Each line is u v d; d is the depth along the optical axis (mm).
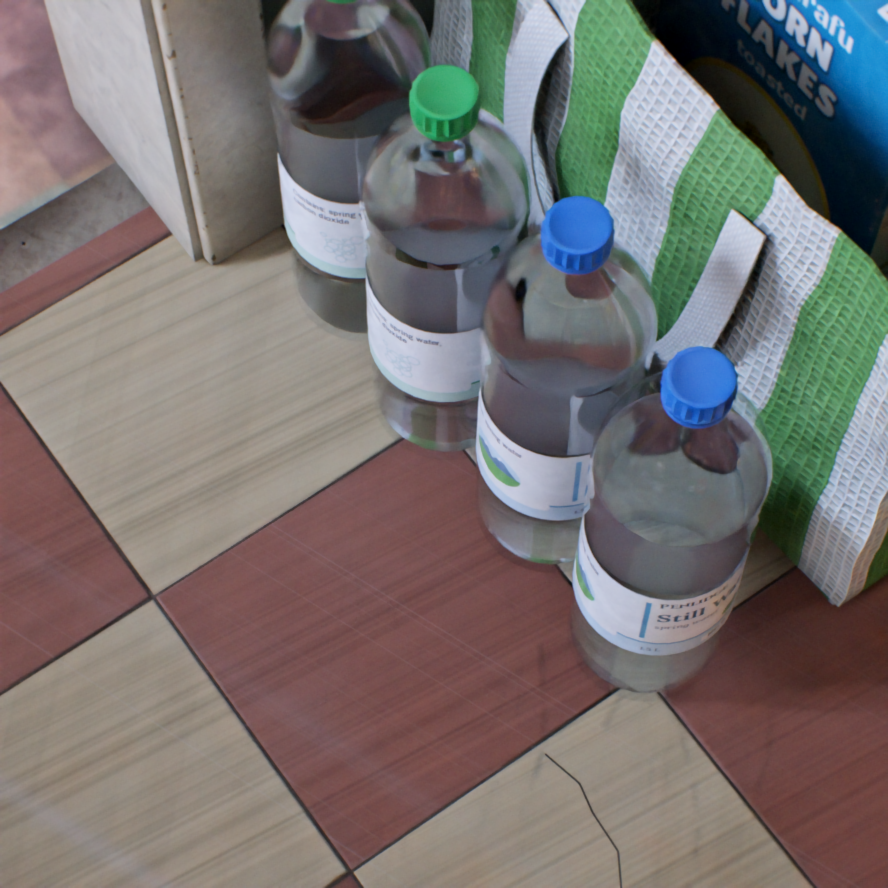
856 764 1202
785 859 1180
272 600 1243
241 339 1312
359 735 1210
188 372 1303
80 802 1195
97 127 1353
